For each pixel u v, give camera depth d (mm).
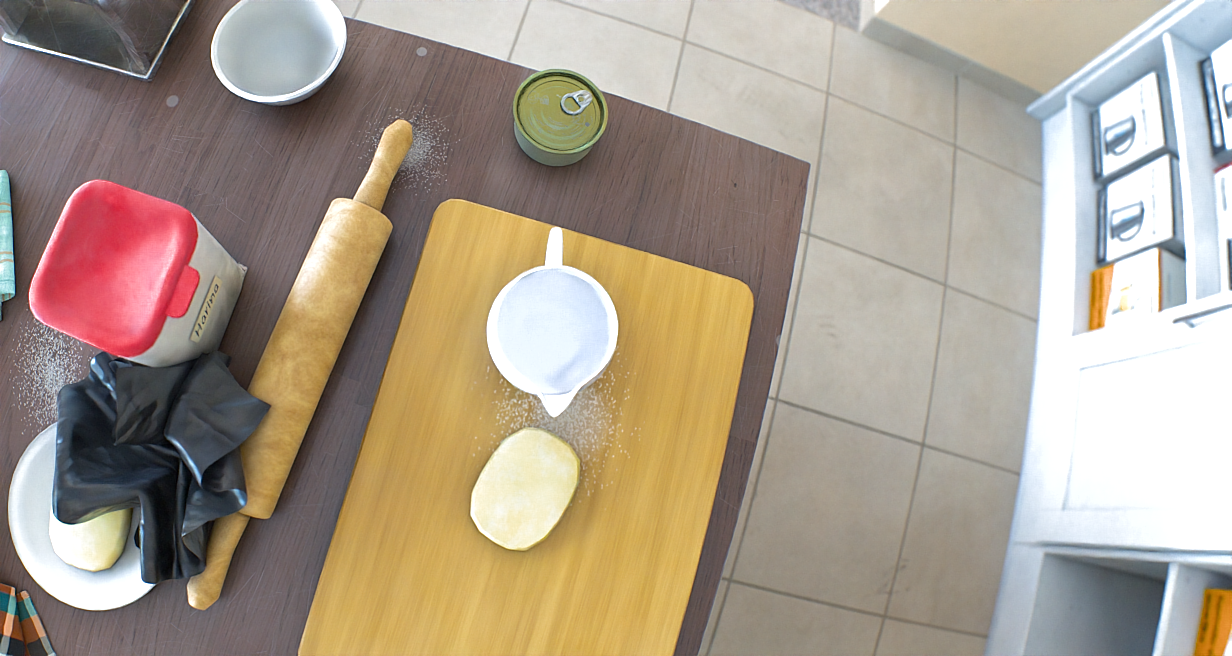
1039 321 1517
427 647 497
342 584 509
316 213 604
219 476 460
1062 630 1157
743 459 552
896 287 1539
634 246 600
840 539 1383
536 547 519
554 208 608
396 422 543
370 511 524
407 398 548
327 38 623
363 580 510
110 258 459
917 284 1542
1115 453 1091
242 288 585
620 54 1689
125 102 632
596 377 493
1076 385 1258
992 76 1647
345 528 521
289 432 510
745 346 563
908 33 1652
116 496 469
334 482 544
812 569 1366
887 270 1551
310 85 578
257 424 493
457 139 625
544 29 1704
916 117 1667
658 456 538
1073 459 1206
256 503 494
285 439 508
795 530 1389
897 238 1573
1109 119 1421
